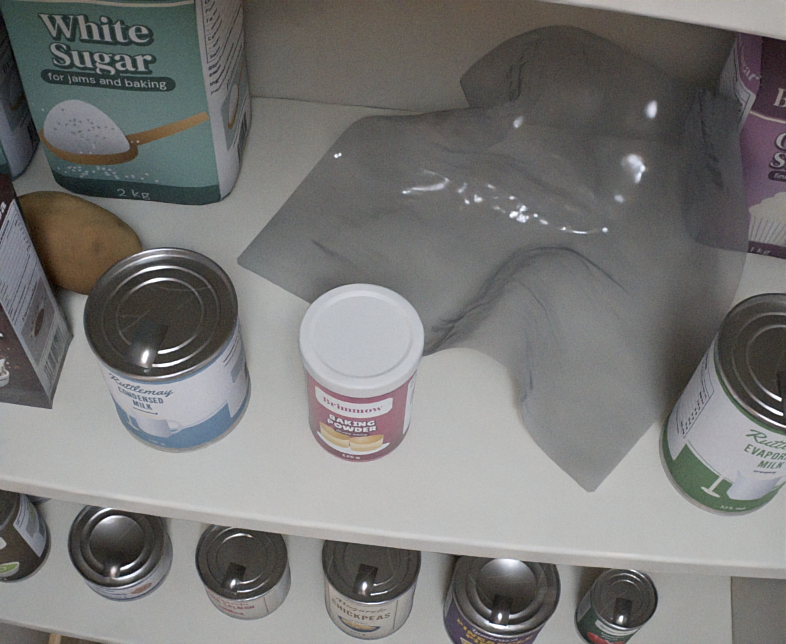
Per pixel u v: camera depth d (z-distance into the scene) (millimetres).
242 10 549
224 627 794
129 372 439
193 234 585
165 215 593
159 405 461
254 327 550
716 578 833
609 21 570
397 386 444
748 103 493
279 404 523
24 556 777
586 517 493
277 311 557
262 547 779
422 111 653
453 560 838
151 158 557
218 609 800
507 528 489
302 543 841
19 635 991
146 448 505
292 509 490
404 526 487
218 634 790
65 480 492
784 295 452
